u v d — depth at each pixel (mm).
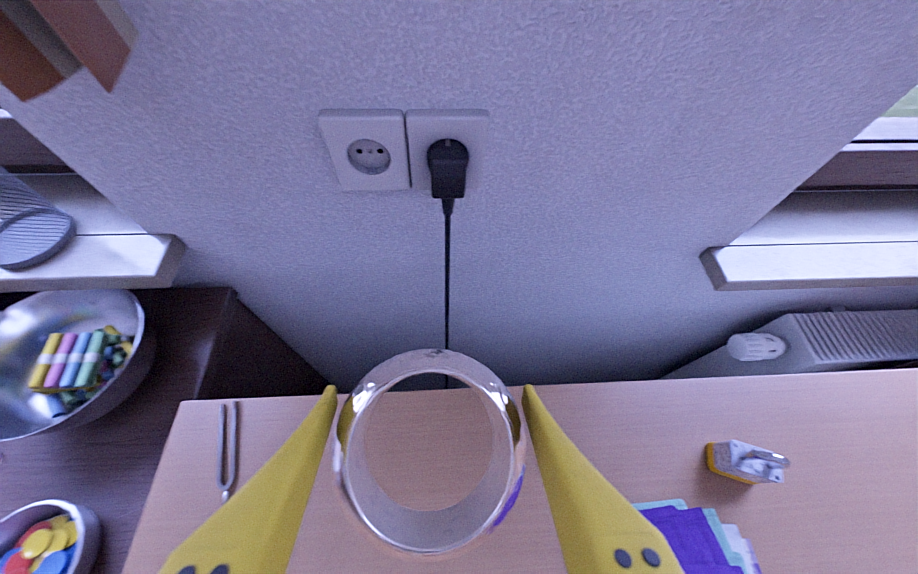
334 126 279
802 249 475
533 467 311
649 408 340
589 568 92
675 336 779
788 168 359
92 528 324
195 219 379
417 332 683
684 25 239
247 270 468
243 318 520
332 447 143
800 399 349
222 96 265
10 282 362
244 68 249
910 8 237
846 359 570
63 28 147
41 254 365
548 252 468
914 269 463
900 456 325
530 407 148
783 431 333
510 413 147
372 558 274
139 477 358
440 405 336
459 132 289
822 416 341
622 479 308
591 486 109
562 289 560
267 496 101
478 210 389
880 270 460
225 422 322
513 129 303
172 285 491
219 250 428
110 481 355
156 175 326
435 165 287
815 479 313
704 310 662
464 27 233
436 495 297
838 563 282
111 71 170
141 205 357
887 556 285
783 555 283
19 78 157
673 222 426
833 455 323
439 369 145
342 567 271
